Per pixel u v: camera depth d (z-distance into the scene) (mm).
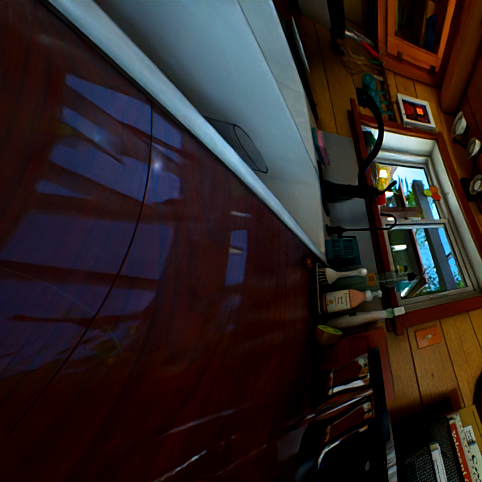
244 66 326
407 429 401
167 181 122
